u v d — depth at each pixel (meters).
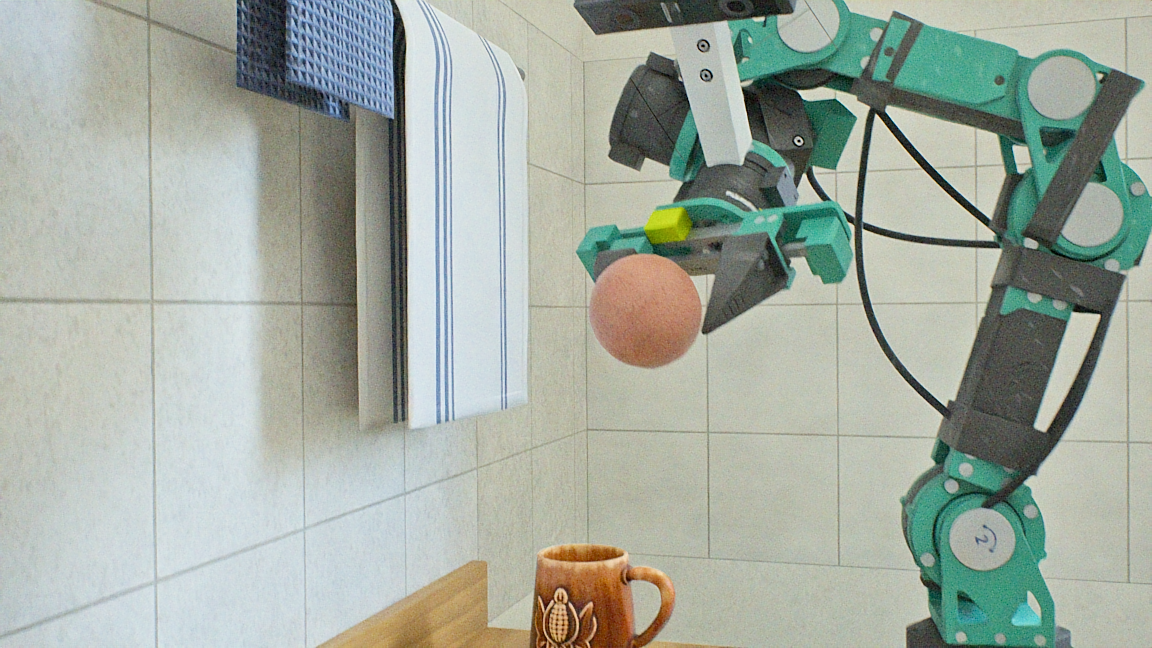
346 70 0.645
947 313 1.228
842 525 1.264
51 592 0.522
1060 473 1.195
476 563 0.987
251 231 0.680
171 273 0.607
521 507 1.134
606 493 1.349
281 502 0.710
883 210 1.247
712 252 0.645
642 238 0.656
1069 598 1.193
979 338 0.700
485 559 1.040
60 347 0.529
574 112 1.316
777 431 1.285
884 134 1.246
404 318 0.790
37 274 0.515
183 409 0.616
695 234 0.648
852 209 1.257
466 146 0.810
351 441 0.797
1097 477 1.184
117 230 0.567
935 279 1.231
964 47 0.655
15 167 0.503
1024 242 0.653
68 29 0.535
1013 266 0.657
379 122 0.756
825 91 1.265
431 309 0.753
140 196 0.583
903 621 1.245
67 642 0.532
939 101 0.670
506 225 0.889
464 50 0.814
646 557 1.334
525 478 1.146
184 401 0.617
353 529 0.799
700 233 0.646
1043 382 0.650
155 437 0.594
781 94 0.693
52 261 0.524
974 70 0.654
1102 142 0.634
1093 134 0.635
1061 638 0.668
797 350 1.278
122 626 0.568
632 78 0.699
